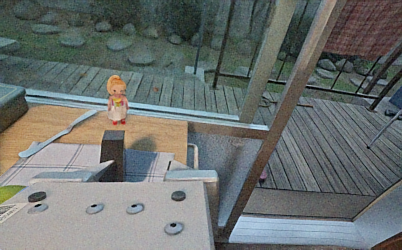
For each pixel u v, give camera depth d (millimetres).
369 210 1162
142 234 72
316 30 506
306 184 1428
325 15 484
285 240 1106
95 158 439
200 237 70
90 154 444
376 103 2411
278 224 1172
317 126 2004
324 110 2270
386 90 2316
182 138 527
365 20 1865
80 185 103
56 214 81
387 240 1095
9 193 288
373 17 1868
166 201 91
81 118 502
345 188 1463
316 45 510
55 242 67
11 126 467
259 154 742
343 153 1753
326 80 3948
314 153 1692
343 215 1281
